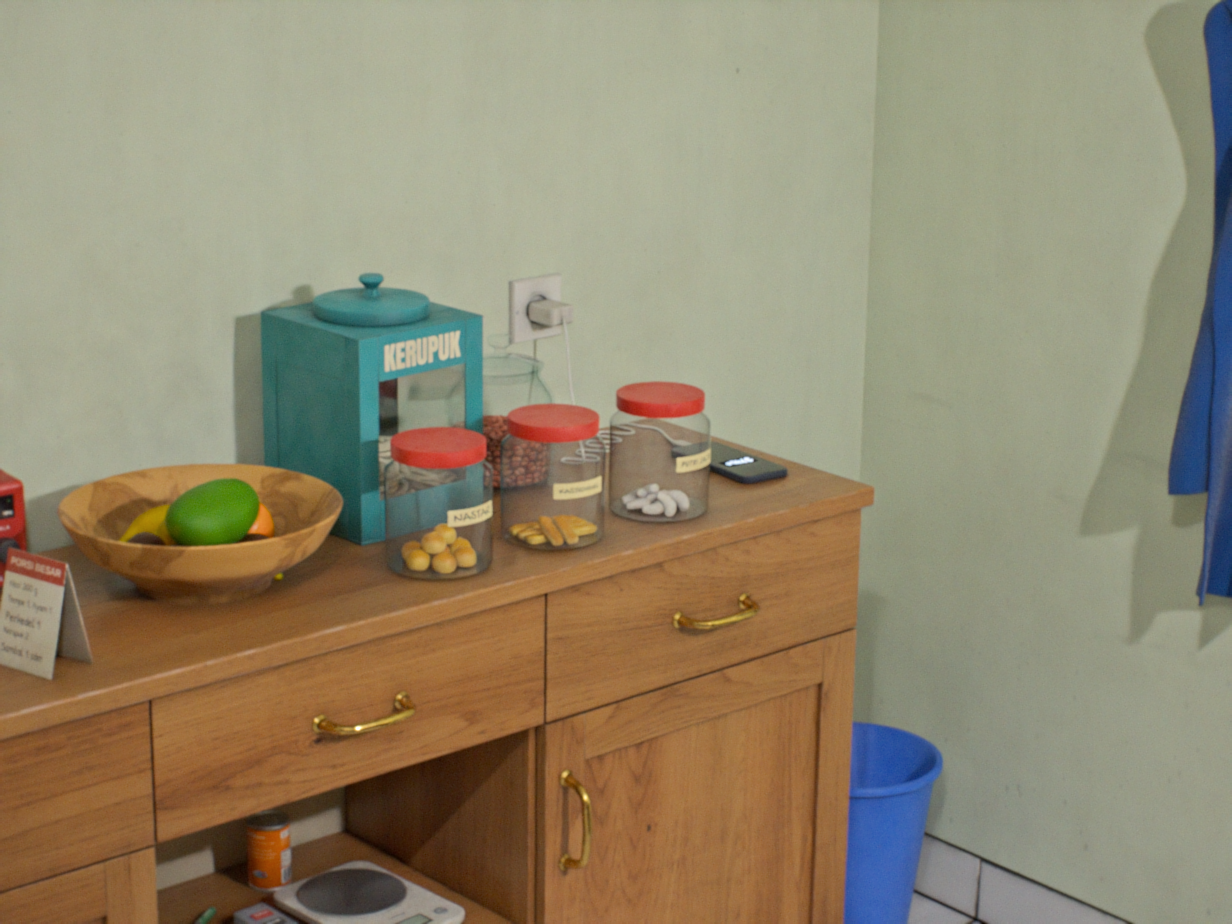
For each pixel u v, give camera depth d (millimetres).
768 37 3608
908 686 3941
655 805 3172
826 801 3376
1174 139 3384
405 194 3249
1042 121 3548
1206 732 3516
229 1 3015
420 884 3209
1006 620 3762
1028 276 3616
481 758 3102
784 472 3314
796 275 3752
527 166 3371
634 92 3465
